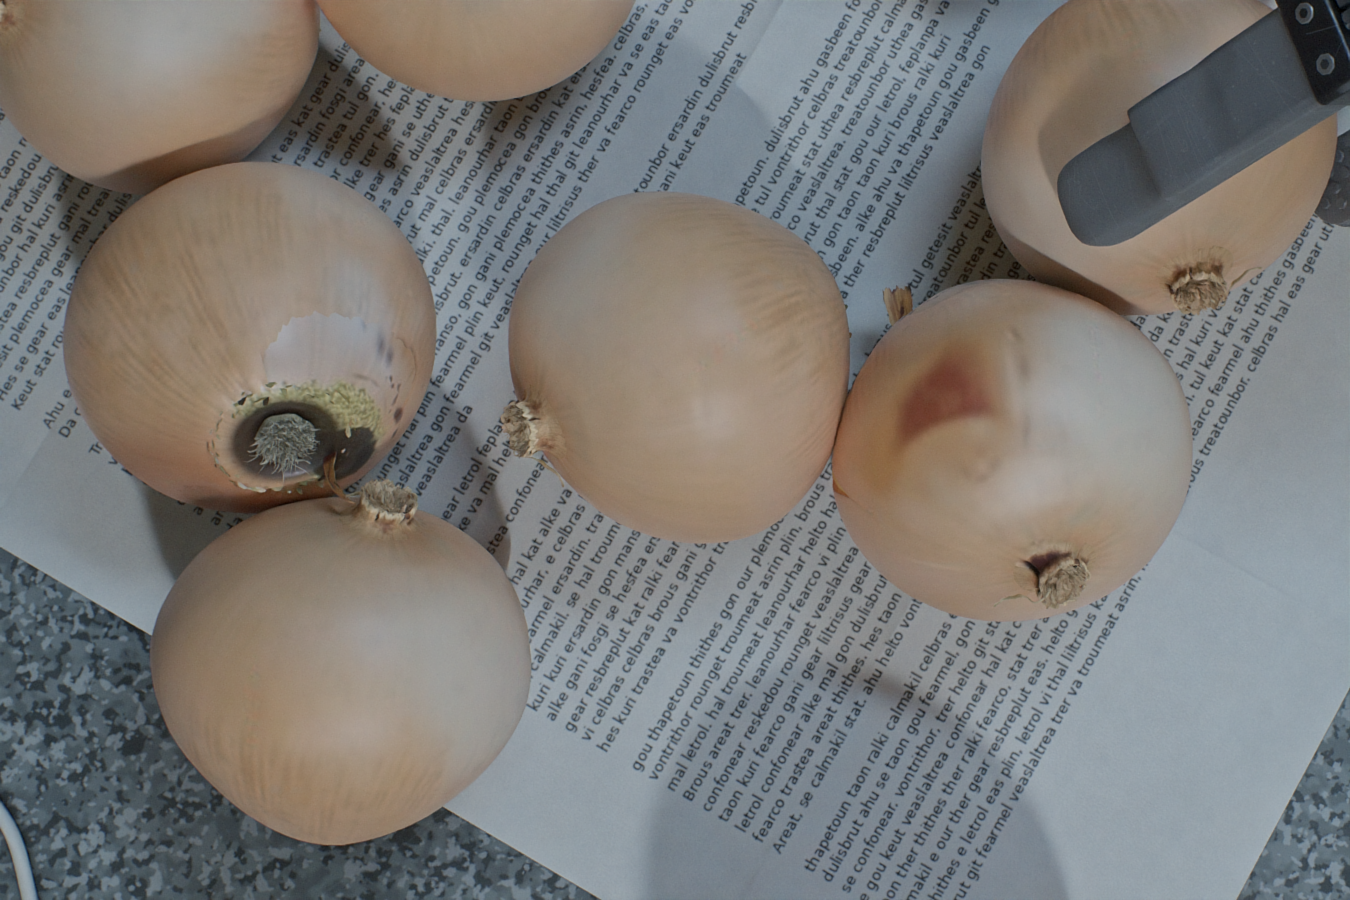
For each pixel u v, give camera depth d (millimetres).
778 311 479
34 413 550
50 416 550
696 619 543
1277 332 553
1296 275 554
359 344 485
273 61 507
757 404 474
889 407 480
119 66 486
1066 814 537
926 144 559
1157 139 448
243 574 472
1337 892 535
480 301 553
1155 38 480
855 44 562
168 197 488
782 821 537
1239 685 541
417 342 504
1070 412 468
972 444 468
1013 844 536
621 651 542
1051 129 486
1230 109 433
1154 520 486
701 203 494
